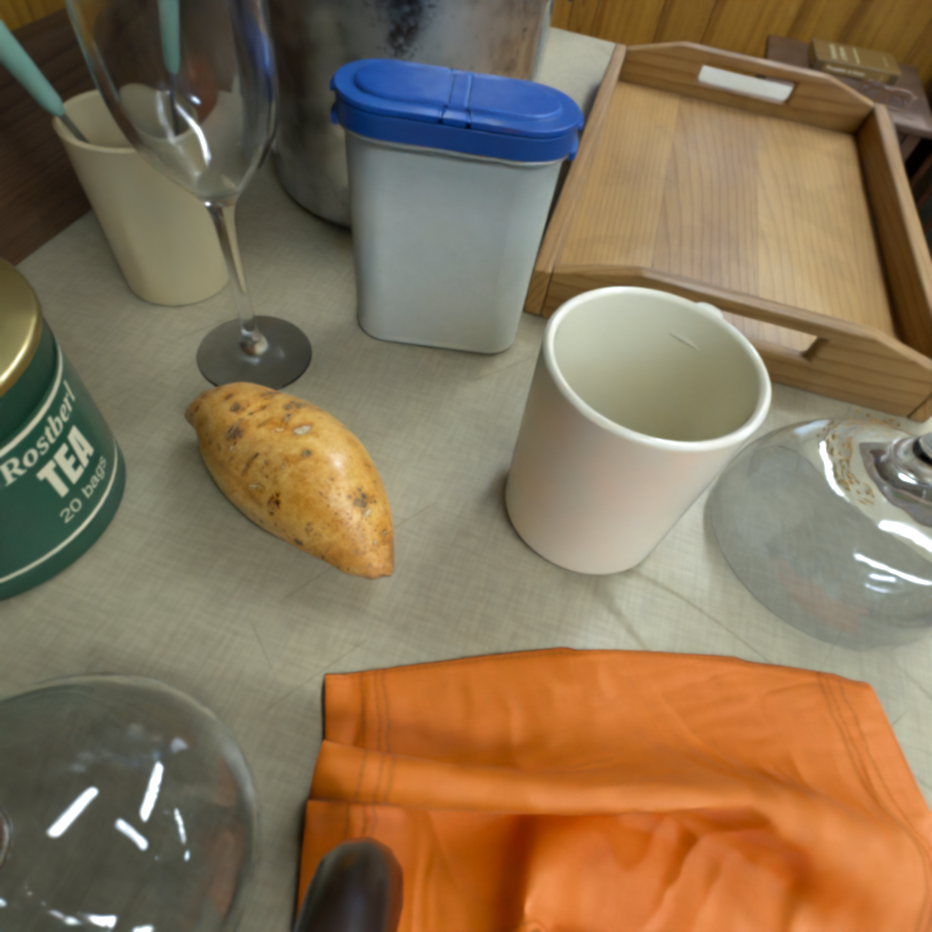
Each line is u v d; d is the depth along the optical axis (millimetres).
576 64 581
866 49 1624
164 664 222
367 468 232
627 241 399
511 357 336
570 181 390
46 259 340
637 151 474
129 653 223
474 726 219
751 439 320
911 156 1808
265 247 368
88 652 221
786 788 197
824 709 237
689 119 518
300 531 224
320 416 236
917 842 202
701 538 280
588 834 199
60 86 325
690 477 198
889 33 1735
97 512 239
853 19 1735
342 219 372
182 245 302
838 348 319
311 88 317
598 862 197
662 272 321
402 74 240
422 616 243
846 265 412
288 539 231
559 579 260
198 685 219
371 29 286
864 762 227
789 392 345
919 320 358
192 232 301
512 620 247
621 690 231
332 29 290
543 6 327
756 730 229
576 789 180
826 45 1612
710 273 389
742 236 419
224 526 257
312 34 296
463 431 301
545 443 214
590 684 232
